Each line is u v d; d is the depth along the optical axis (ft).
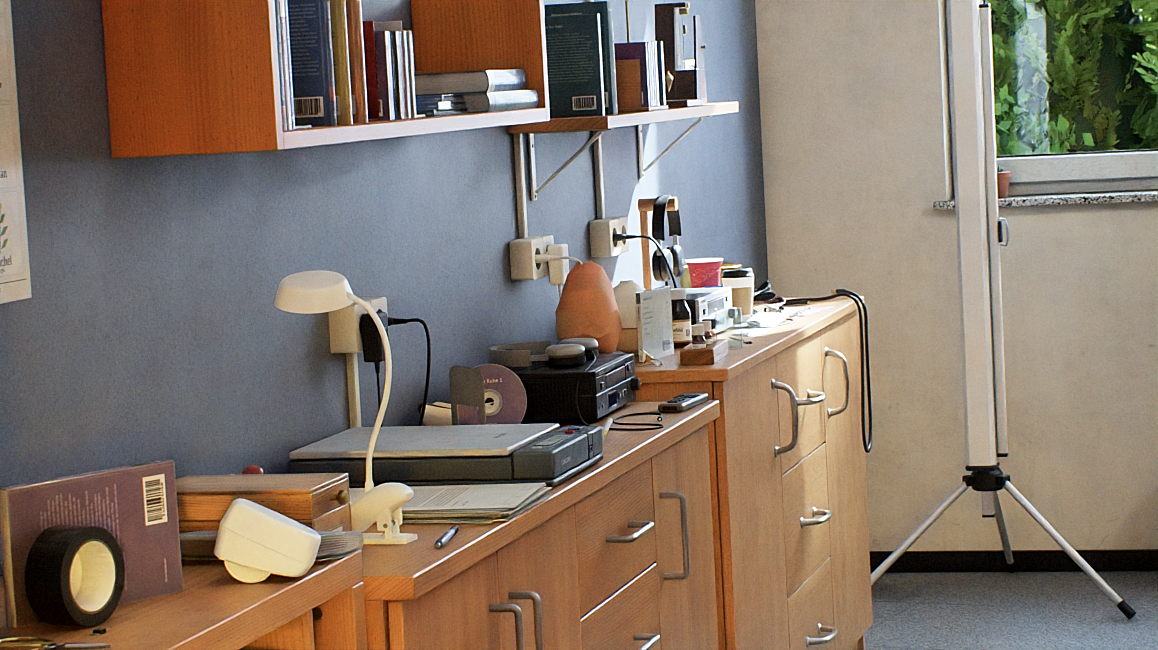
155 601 9.538
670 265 18.831
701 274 19.650
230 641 9.166
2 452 10.409
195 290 12.169
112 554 9.224
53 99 10.898
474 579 11.438
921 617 21.829
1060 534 23.425
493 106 14.139
